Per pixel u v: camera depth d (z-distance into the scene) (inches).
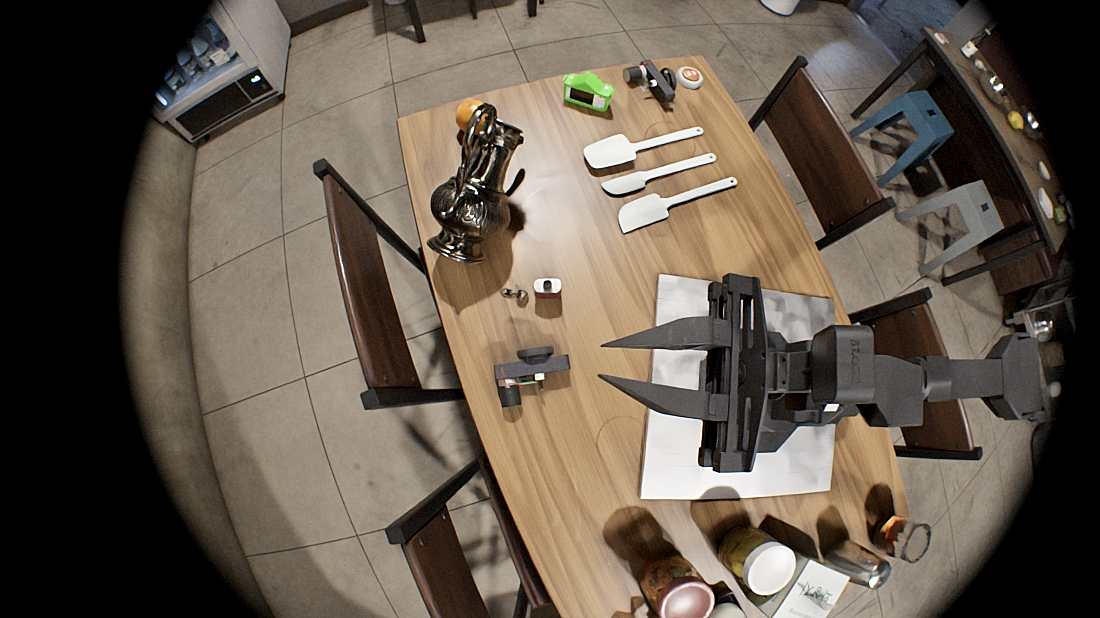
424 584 13.77
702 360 22.94
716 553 20.32
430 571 14.80
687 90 29.88
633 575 19.44
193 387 39.66
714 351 11.65
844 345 7.47
